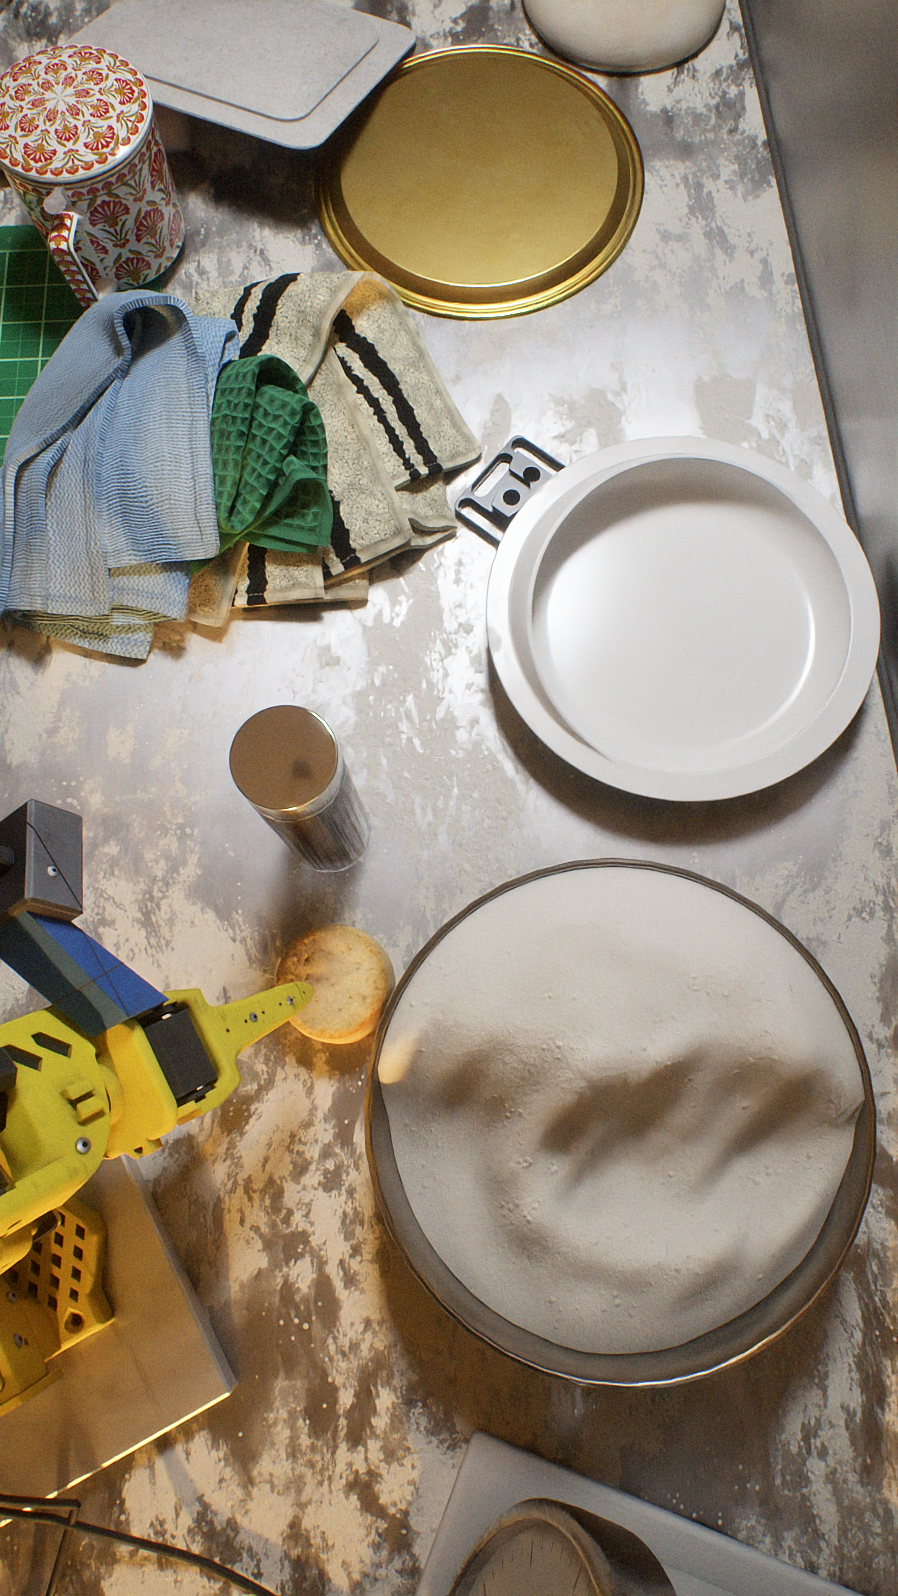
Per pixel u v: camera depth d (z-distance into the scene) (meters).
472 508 0.634
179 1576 0.505
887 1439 0.514
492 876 0.582
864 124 0.559
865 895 0.575
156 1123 0.413
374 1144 0.483
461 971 0.488
